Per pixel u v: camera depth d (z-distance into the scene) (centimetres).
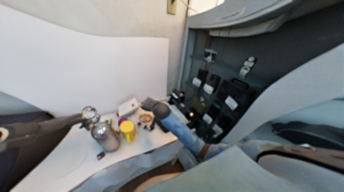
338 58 23.0
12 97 43.2
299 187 9.4
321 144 35.2
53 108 46.8
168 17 51.5
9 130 24.0
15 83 39.5
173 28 57.5
